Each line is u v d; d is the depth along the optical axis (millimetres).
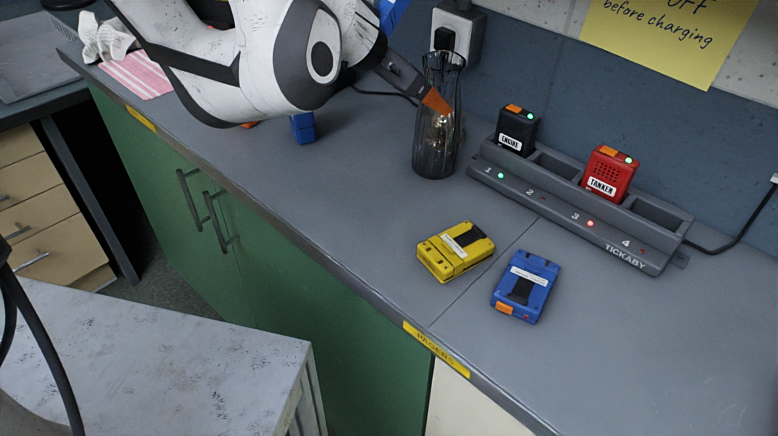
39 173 1372
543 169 799
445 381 740
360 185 847
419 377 796
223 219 1069
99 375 576
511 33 869
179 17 490
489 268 723
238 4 458
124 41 1131
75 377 574
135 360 591
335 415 1261
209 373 581
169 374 579
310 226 774
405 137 951
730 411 578
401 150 921
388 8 608
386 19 612
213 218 972
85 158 2106
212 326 627
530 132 791
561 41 816
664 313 674
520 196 808
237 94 488
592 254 748
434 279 705
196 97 516
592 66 800
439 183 856
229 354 600
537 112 915
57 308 640
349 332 904
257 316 1288
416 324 651
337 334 952
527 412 572
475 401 707
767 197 711
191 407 552
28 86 1298
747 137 700
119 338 611
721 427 564
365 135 952
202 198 1094
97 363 587
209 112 526
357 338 892
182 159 1050
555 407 576
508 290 660
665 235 703
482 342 634
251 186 837
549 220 798
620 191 734
